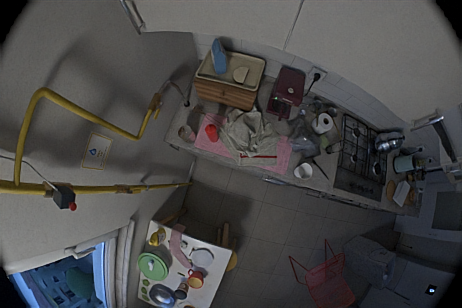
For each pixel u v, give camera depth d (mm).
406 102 257
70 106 215
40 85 126
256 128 859
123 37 317
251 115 866
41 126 164
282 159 860
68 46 156
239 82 713
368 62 246
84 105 293
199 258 887
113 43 294
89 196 385
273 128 890
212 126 712
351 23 179
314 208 1674
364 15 141
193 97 922
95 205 420
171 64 661
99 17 190
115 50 317
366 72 278
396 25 102
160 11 285
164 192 1113
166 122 845
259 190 1711
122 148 534
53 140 213
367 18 142
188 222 1642
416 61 128
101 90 338
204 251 888
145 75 518
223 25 322
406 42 115
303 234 1620
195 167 1748
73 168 302
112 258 583
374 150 875
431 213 796
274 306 1425
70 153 283
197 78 736
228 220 1653
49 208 204
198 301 825
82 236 340
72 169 298
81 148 324
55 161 229
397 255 1165
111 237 583
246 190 1711
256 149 854
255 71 743
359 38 202
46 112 170
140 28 326
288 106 833
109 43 280
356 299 1340
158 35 467
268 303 1439
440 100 127
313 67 677
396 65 189
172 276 863
